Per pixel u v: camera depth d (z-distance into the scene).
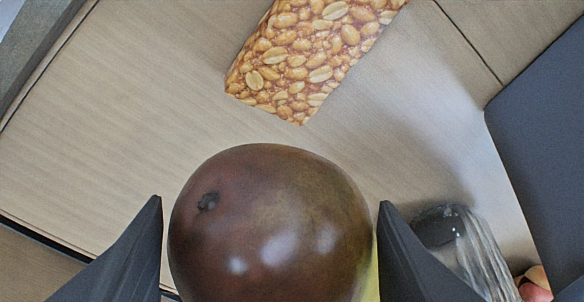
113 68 0.223
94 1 0.199
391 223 0.146
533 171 0.216
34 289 1.398
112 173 0.266
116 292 0.112
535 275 0.366
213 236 0.137
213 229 0.139
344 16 0.204
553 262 0.189
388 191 0.304
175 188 0.280
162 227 0.158
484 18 0.229
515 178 0.225
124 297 0.118
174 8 0.207
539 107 0.230
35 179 0.262
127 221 0.294
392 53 0.237
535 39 0.240
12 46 1.170
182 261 0.145
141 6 0.204
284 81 0.222
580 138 0.203
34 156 0.251
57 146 0.249
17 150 0.247
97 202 0.280
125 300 0.119
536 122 0.227
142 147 0.257
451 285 0.119
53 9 1.125
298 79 0.222
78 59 0.217
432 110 0.264
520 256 0.383
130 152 0.258
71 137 0.246
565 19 0.233
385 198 0.308
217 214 0.142
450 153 0.288
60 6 1.123
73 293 0.109
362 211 0.155
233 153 0.157
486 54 0.243
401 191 0.305
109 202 0.281
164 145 0.258
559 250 0.187
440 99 0.260
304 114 0.236
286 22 0.203
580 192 0.191
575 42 0.224
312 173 0.148
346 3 0.200
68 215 0.285
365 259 0.153
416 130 0.272
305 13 0.201
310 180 0.146
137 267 0.129
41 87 0.224
